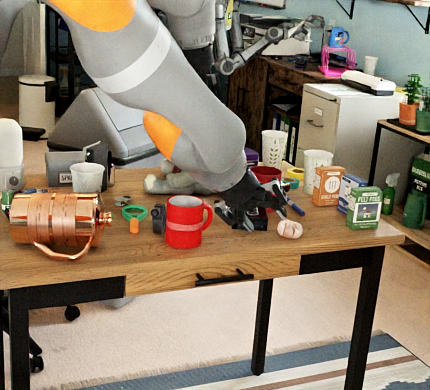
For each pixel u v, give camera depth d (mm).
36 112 4900
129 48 958
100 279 1400
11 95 6348
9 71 7213
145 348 2466
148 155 2629
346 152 3574
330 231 1620
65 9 876
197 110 1045
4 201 1571
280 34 3968
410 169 3783
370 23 4163
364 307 1708
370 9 4154
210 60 1545
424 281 3172
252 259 1487
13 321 1346
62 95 5780
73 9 871
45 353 2390
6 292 2784
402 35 3895
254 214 1640
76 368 2318
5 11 891
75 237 1379
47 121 4963
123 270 1371
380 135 3517
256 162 1994
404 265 3328
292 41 4614
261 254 1492
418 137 3218
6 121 1686
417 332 2718
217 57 3954
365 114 3543
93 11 877
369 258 1670
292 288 3005
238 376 2333
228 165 1126
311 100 3711
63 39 5967
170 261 1407
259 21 4801
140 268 1385
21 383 1397
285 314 2779
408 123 3403
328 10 4578
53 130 2625
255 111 4662
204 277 1496
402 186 3801
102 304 2747
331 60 4394
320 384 2324
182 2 1429
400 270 3269
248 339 2575
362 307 1715
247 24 4731
